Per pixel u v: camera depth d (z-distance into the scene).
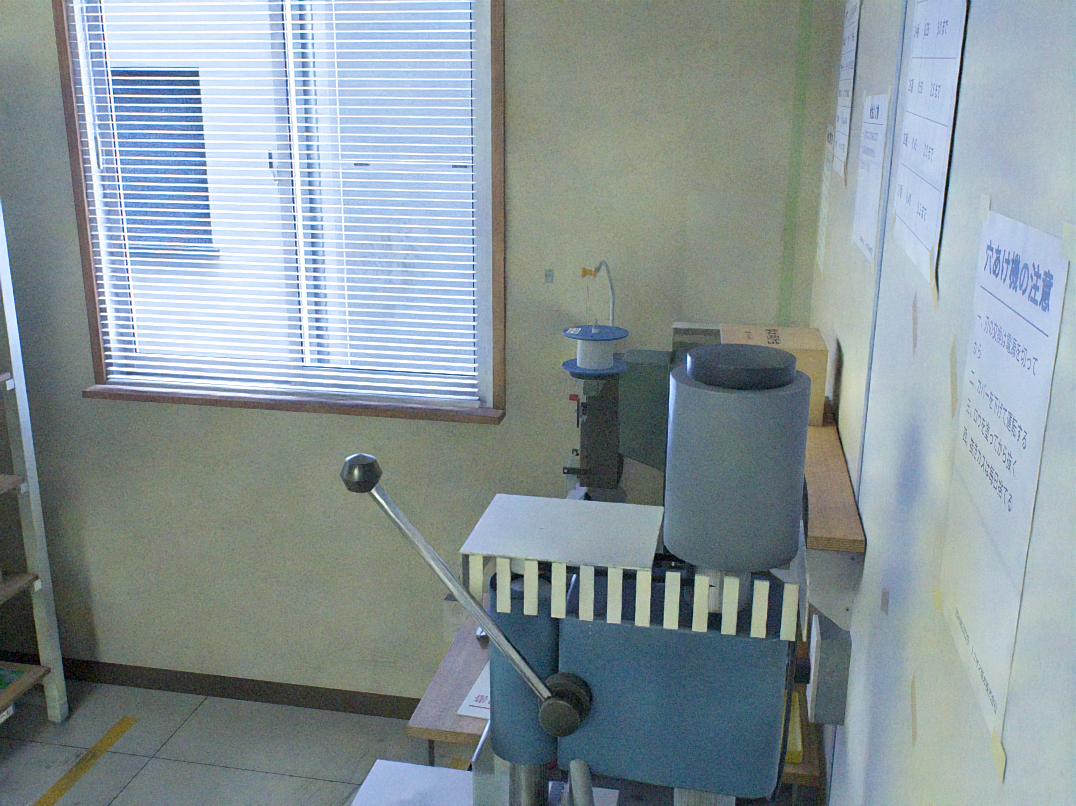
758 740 1.008
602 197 2.512
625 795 2.009
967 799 0.684
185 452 2.923
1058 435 0.539
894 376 1.109
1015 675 0.591
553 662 1.073
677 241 2.507
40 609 2.866
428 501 2.820
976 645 0.680
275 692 3.081
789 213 2.438
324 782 2.743
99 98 2.748
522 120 2.499
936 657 0.808
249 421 2.858
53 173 2.769
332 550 2.918
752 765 1.016
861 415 1.374
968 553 0.718
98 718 3.017
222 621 3.052
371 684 3.013
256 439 2.869
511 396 2.694
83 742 2.905
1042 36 0.615
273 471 2.886
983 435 0.696
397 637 2.954
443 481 2.795
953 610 0.754
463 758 2.846
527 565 0.993
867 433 1.302
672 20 2.375
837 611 1.334
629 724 1.035
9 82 2.723
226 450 2.896
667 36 2.386
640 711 1.029
